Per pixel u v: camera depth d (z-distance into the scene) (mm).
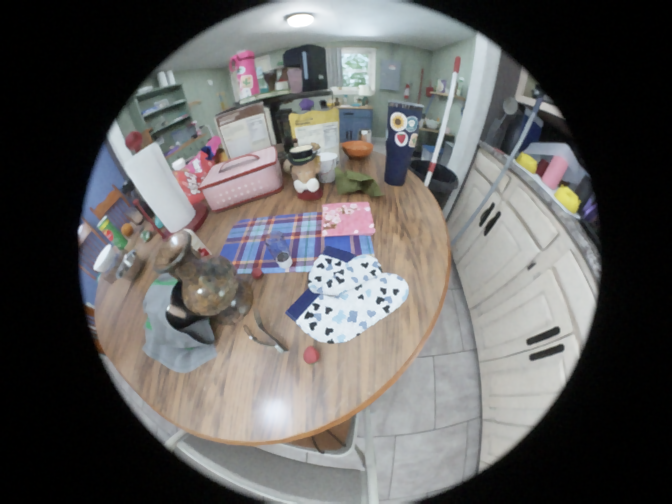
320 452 272
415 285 308
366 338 253
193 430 127
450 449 434
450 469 340
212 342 229
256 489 90
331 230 386
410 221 420
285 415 176
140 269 334
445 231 397
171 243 175
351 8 596
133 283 306
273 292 307
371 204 465
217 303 206
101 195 646
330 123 457
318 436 310
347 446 301
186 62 836
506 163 524
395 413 640
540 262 412
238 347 239
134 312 249
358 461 471
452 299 1037
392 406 668
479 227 835
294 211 456
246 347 240
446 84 1522
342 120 2569
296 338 254
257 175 443
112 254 331
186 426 128
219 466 105
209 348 230
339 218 411
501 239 650
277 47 1535
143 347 187
